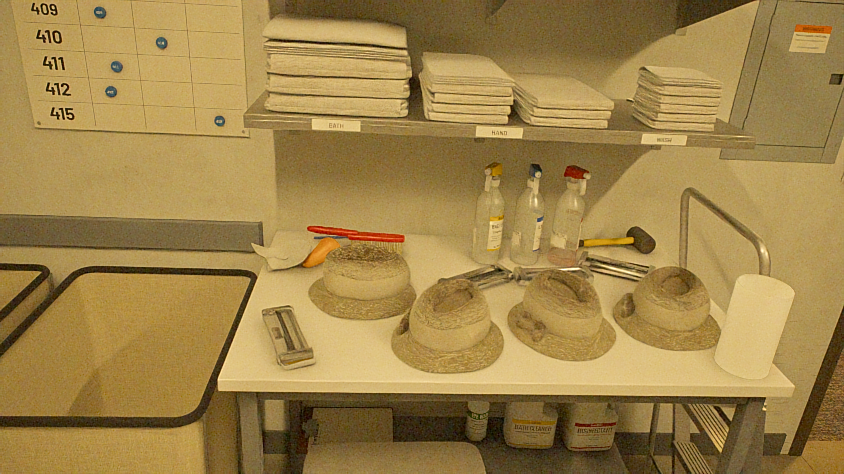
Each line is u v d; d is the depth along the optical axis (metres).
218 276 1.969
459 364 1.326
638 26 1.779
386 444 1.993
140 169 1.861
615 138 1.491
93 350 2.009
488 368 1.342
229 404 1.666
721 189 1.999
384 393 1.338
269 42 1.415
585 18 1.762
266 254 1.760
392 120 1.445
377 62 1.421
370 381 1.278
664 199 2.001
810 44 1.824
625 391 1.326
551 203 1.984
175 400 2.129
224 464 1.645
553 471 2.017
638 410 2.345
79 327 1.922
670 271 1.595
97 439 1.343
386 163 1.899
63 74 1.728
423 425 2.180
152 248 1.946
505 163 1.921
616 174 1.957
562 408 2.319
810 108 1.903
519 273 1.694
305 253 1.734
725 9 1.556
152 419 1.326
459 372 1.318
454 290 1.464
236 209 1.930
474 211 1.979
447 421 2.207
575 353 1.392
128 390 2.106
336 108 1.448
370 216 1.965
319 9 1.711
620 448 2.399
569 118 1.478
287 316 1.443
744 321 1.329
